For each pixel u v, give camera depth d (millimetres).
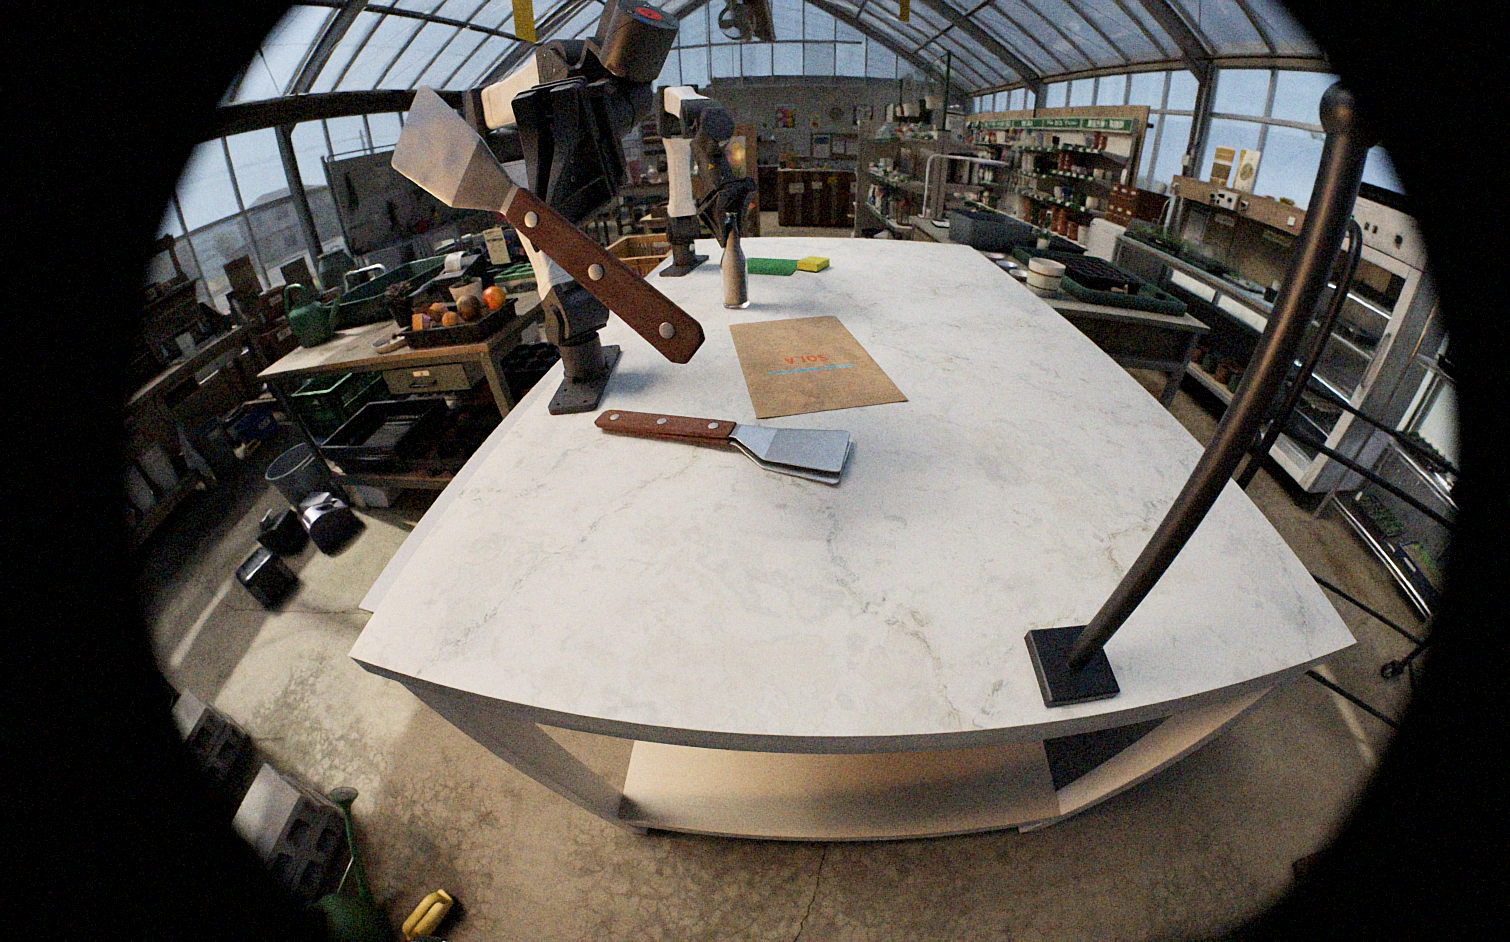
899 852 794
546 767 486
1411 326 898
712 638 323
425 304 1317
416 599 333
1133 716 270
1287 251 1792
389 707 975
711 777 753
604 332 805
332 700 947
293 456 1605
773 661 309
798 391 609
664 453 505
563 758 532
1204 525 393
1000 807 680
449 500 443
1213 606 313
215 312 1812
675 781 743
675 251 1121
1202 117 2213
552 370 691
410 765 859
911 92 6767
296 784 641
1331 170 84
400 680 290
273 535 1319
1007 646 310
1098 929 583
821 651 315
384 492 1609
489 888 668
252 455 1981
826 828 677
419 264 1943
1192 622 305
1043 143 4119
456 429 1666
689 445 516
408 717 965
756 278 1055
